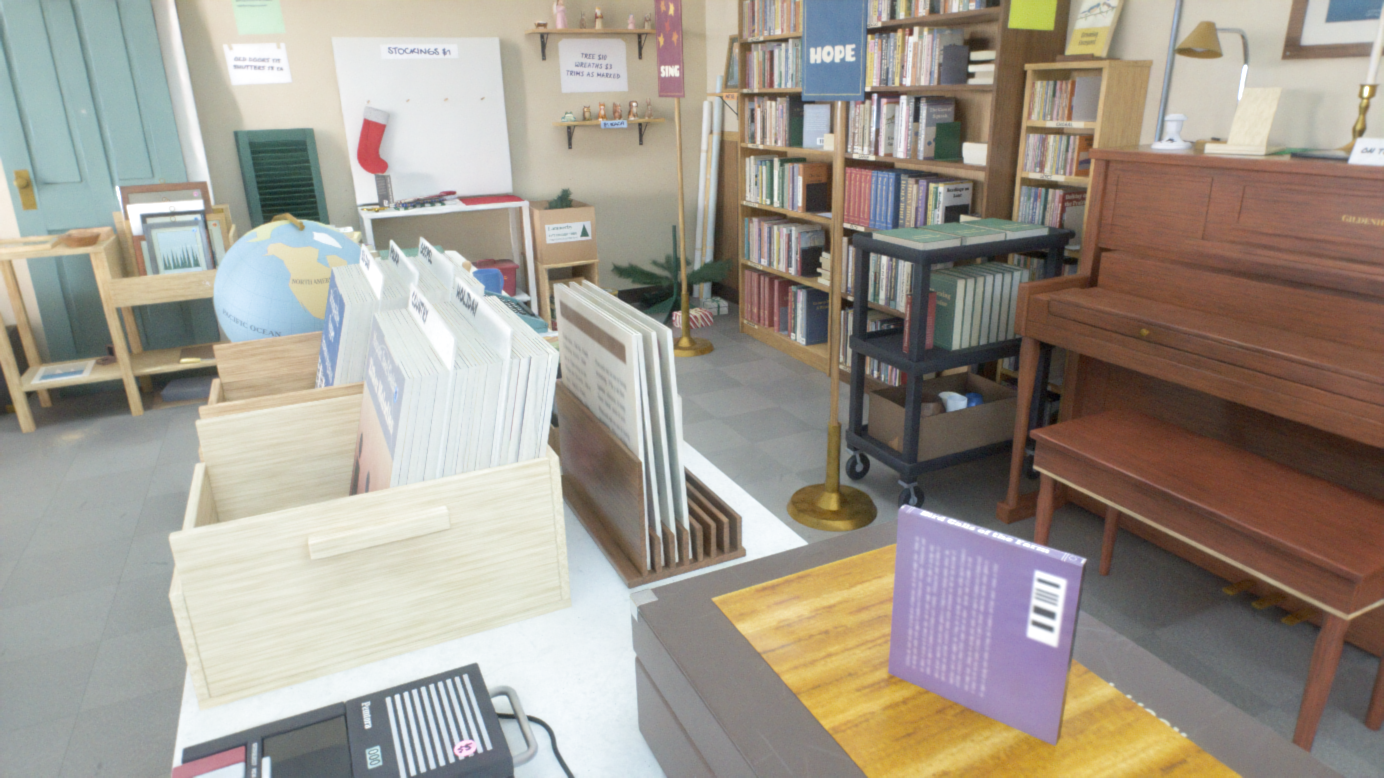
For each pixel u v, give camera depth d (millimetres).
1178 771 551
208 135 4247
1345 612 1533
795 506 2748
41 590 2439
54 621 2291
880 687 634
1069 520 2677
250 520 832
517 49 4761
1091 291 2370
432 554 924
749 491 2923
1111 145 2651
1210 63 2461
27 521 2845
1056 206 2816
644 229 5411
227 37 4162
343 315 1203
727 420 3549
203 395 3988
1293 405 1810
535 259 4793
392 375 949
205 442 1100
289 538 852
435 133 4631
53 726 1905
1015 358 3097
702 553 1089
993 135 2869
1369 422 1683
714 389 3916
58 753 1826
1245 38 2221
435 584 936
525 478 946
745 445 3297
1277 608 2211
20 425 3697
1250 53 2357
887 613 722
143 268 3799
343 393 1212
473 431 919
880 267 3587
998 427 2812
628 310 1093
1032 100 2834
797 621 715
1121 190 2383
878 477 3002
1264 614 2188
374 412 1049
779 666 660
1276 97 2105
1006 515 2652
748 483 2982
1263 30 2316
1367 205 1845
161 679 2051
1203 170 2161
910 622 622
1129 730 586
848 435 2911
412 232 4804
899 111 3305
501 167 4836
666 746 735
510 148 4903
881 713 608
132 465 3261
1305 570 1585
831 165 4231
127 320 3953
